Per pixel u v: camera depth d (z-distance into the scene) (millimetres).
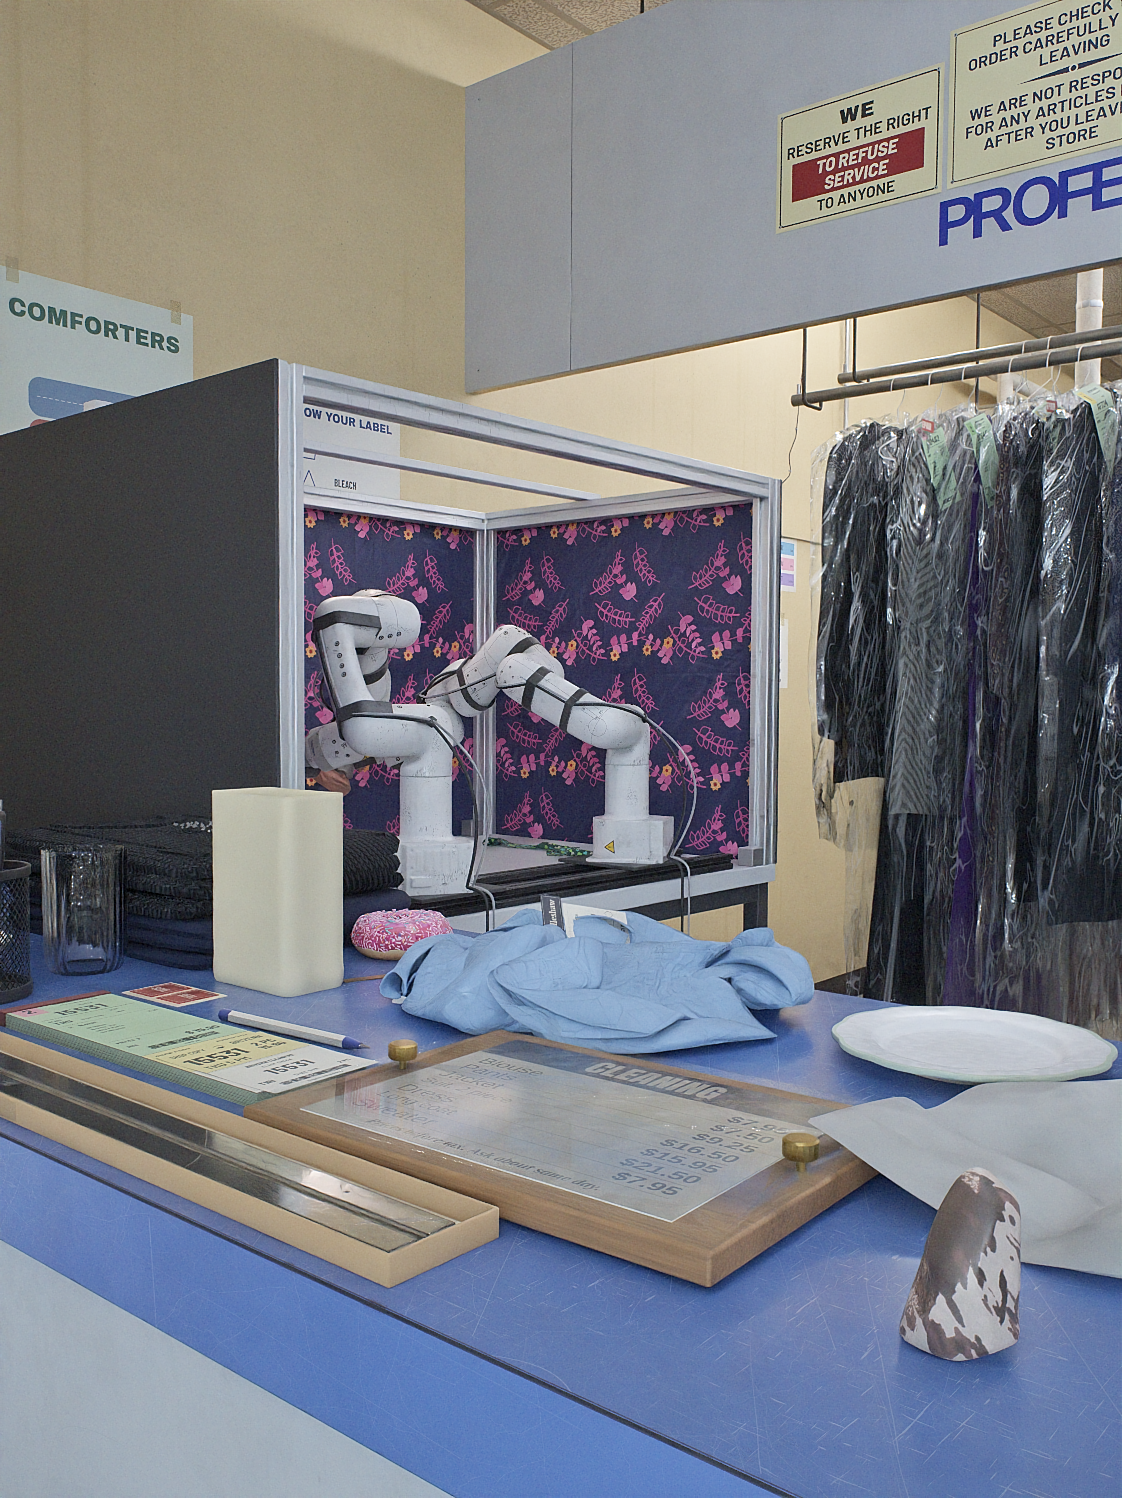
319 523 2738
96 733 1983
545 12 3260
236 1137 656
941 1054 798
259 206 2759
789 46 2628
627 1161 582
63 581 2036
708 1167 575
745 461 4254
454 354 3218
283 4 2788
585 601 2904
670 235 2831
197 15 2628
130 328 2536
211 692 1774
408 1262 502
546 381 3485
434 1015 868
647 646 2791
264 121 2761
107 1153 623
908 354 5139
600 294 2961
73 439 2002
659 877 2326
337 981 1001
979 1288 436
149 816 1890
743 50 2698
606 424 3689
